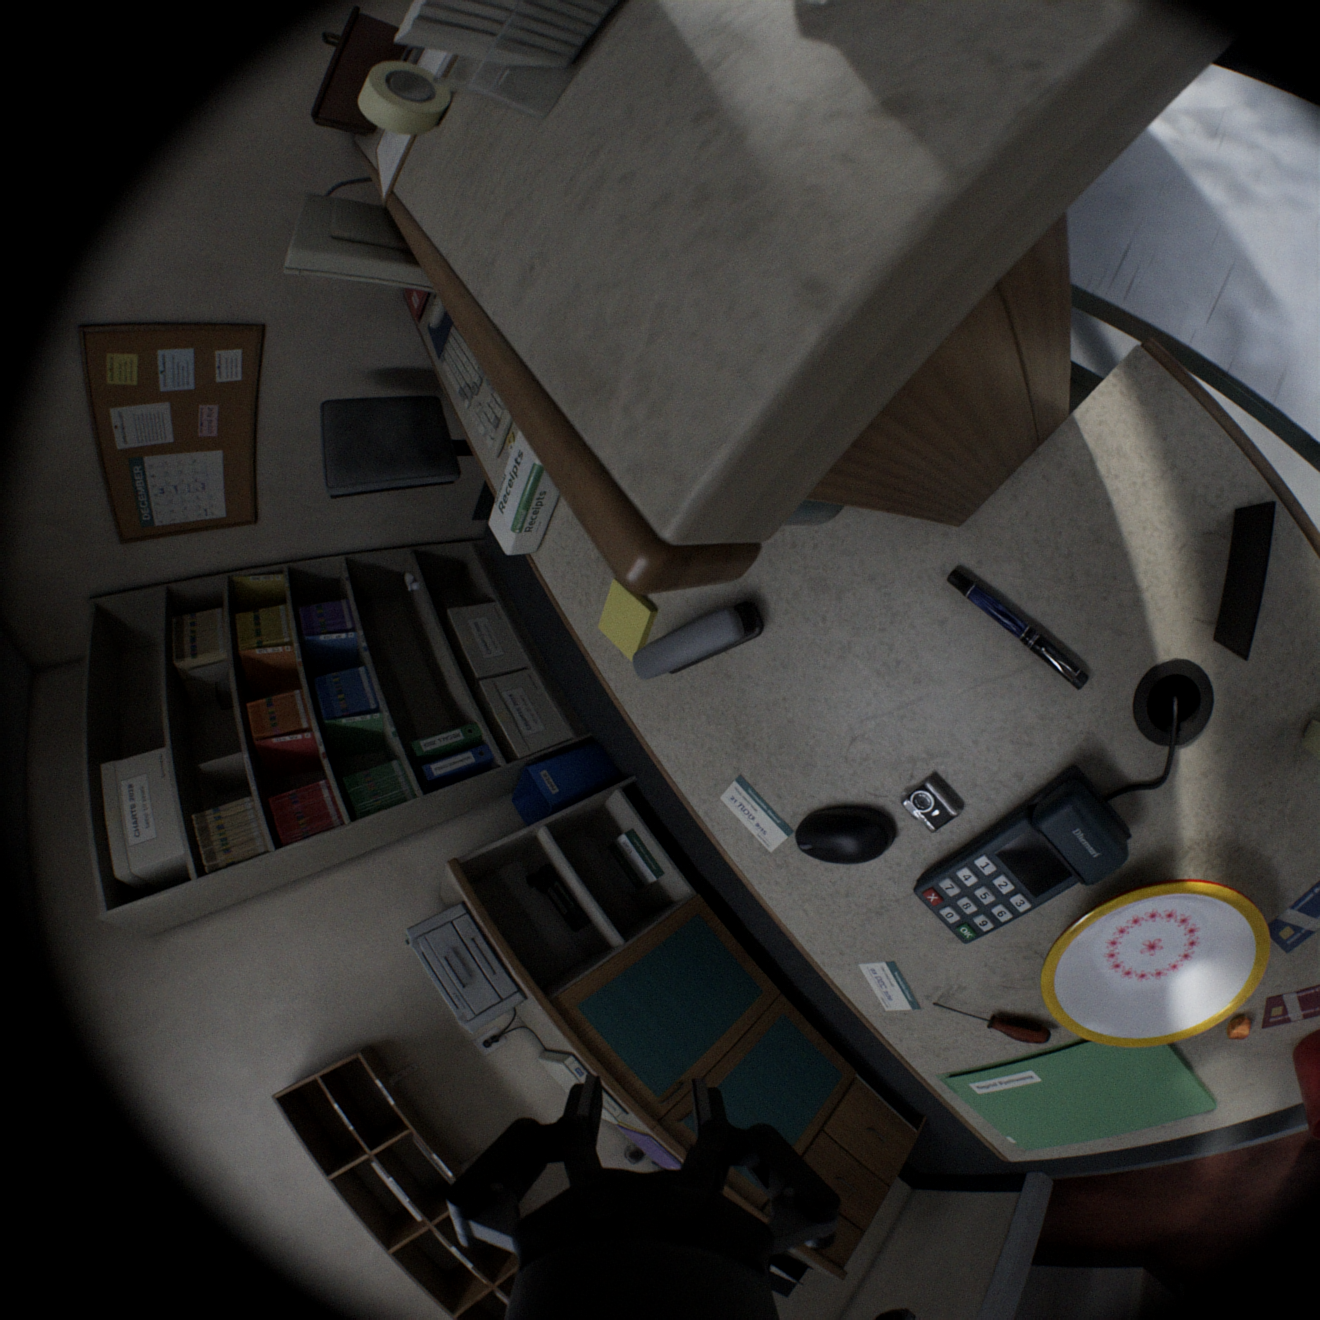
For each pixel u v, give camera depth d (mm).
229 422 849
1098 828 284
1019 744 361
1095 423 277
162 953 577
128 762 640
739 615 468
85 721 550
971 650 373
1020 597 342
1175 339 260
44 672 555
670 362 76
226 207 402
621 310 80
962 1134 1300
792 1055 1365
